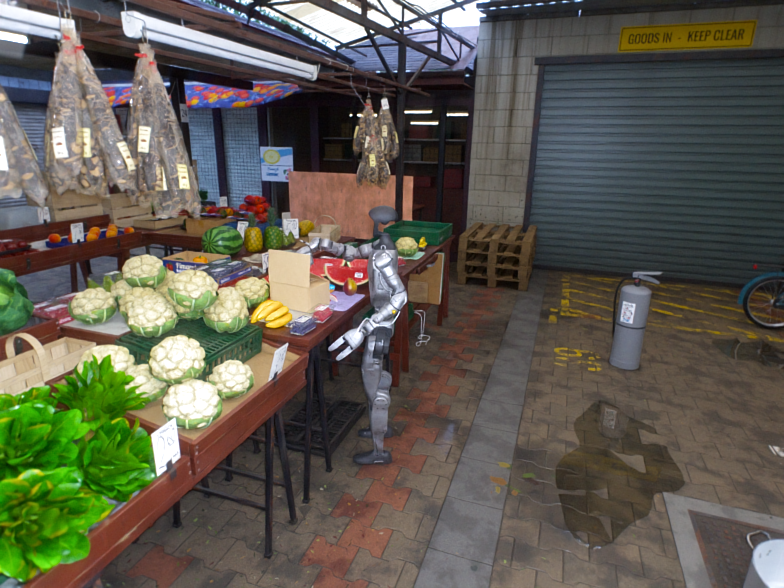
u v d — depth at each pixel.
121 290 2.089
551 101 5.962
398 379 3.343
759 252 5.675
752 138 5.400
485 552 2.019
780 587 1.872
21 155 1.275
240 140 7.595
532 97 5.976
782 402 3.243
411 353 3.892
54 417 1.134
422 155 8.314
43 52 3.548
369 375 2.398
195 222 3.824
